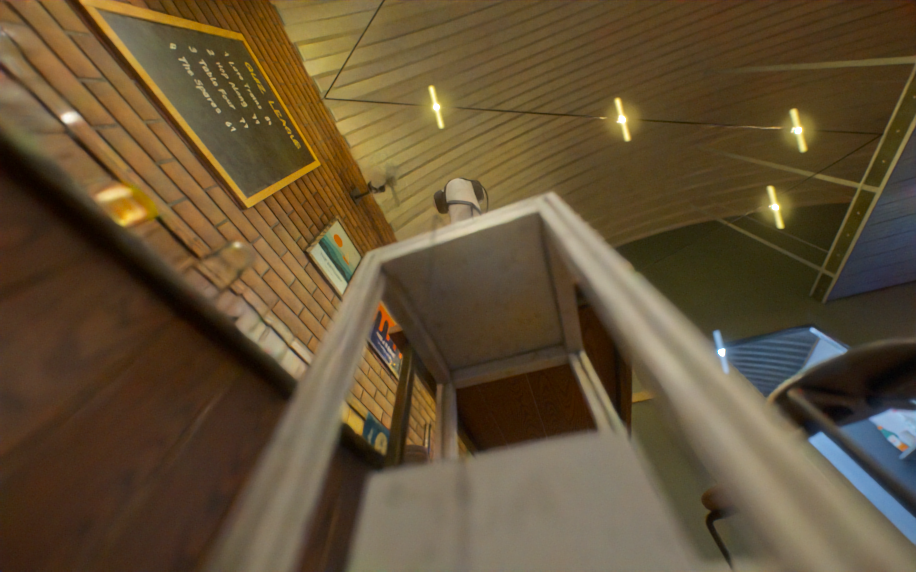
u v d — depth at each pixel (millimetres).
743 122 3603
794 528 133
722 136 3752
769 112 3496
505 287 629
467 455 2828
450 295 637
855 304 2753
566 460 252
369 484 292
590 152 3776
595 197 4096
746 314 3030
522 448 271
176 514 325
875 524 126
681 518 2014
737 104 3505
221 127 1119
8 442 239
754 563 1762
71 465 266
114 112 794
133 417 315
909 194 2248
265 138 1347
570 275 569
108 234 322
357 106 2298
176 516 325
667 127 3699
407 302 623
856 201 2362
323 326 1365
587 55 3186
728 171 3961
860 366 513
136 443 311
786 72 3253
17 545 230
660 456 2325
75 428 275
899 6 2766
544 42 2994
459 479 268
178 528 324
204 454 368
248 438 426
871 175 2224
